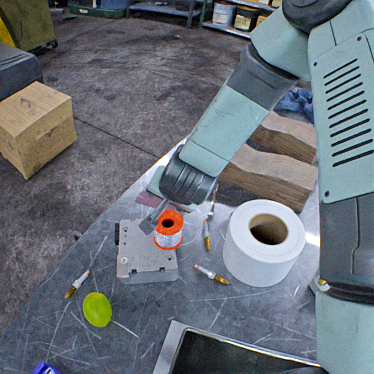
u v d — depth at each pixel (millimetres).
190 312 620
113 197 1793
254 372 338
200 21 3530
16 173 1743
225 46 3333
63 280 594
